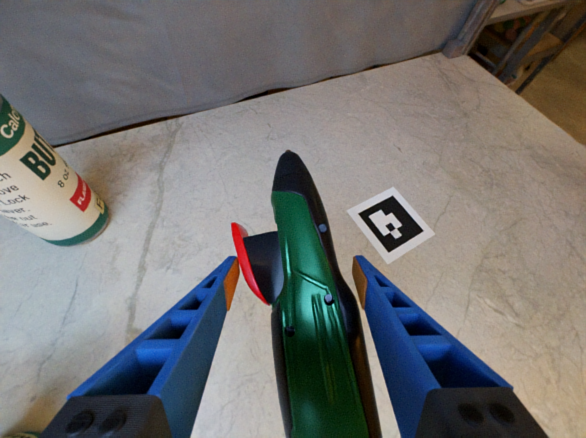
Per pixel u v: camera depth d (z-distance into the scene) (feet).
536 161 1.553
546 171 1.522
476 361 0.222
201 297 0.325
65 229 0.889
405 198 1.296
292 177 0.424
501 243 1.240
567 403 0.942
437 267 1.137
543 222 1.334
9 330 0.838
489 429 0.172
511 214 1.333
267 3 1.185
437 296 1.073
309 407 0.354
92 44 0.992
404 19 1.620
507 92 1.872
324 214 0.420
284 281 0.396
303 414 0.355
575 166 1.576
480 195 1.368
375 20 1.512
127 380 0.229
